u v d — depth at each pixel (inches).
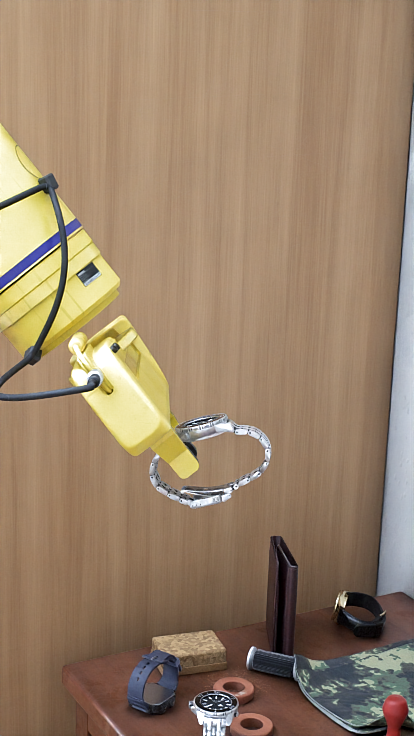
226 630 57.38
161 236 53.47
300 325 57.95
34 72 49.13
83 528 55.11
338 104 56.05
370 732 48.52
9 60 48.55
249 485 58.77
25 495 53.38
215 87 52.98
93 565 55.80
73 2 49.20
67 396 53.19
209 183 53.95
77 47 49.71
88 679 52.72
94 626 56.60
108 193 51.84
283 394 58.43
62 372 52.81
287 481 59.76
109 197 51.91
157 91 51.78
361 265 58.76
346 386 60.05
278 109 54.67
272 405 58.29
